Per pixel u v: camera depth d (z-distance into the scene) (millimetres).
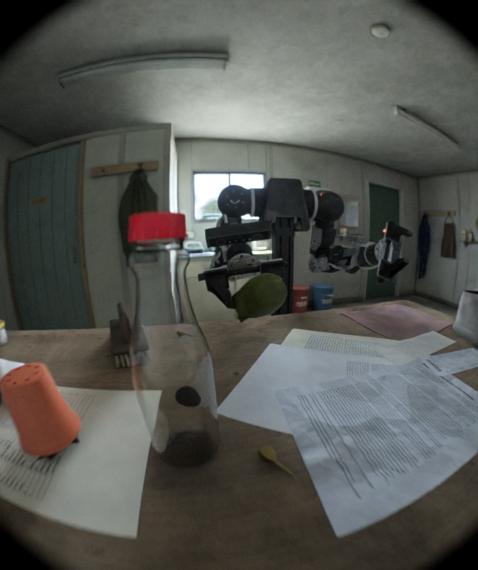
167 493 146
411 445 169
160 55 953
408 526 85
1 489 81
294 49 967
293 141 2725
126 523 107
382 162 3069
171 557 86
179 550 93
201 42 901
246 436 221
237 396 290
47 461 142
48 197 1524
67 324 1815
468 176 2318
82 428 204
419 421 198
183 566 79
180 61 1013
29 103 946
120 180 1649
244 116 2051
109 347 418
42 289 1687
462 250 2755
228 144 2698
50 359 344
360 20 568
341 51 902
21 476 109
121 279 1843
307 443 204
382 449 176
